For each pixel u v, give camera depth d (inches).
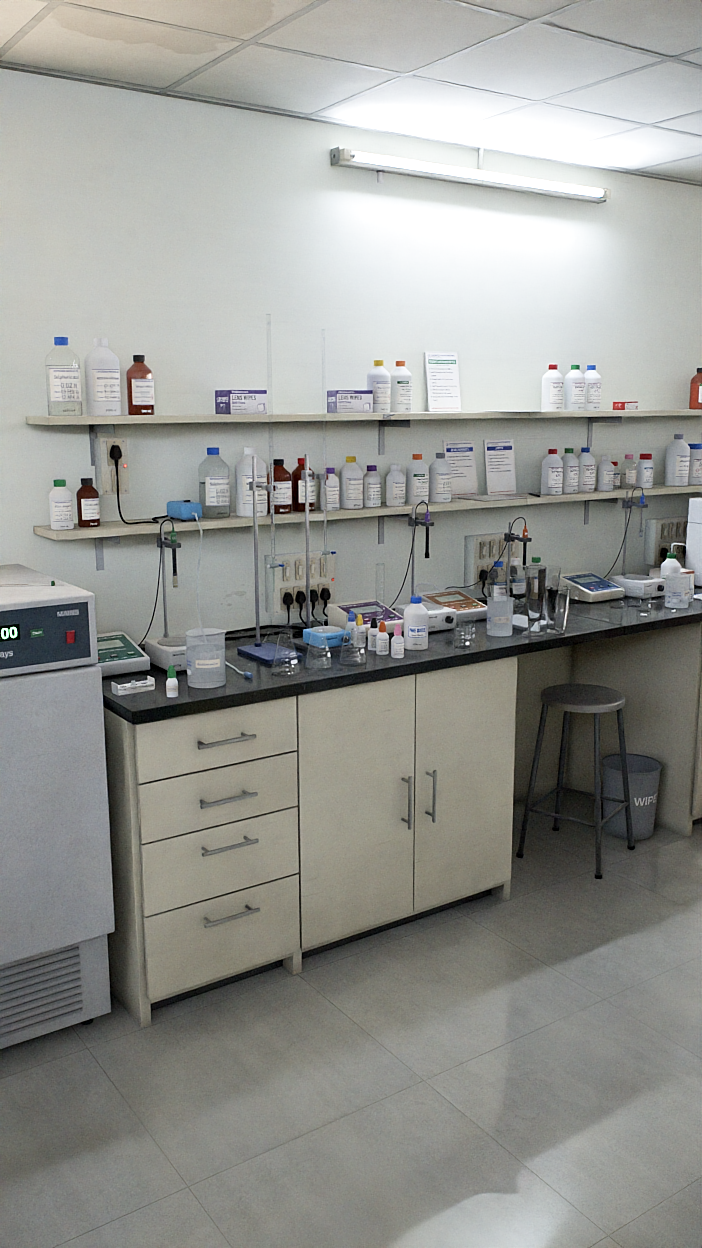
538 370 163.11
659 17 98.88
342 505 141.79
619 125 137.54
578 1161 92.52
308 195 135.97
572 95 123.97
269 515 133.84
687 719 158.49
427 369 150.64
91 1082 103.52
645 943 129.66
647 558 183.25
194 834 111.21
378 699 122.04
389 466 150.31
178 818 109.80
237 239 131.48
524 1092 101.79
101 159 120.50
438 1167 91.86
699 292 180.73
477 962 125.41
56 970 108.00
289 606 141.00
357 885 124.96
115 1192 89.08
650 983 120.75
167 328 128.30
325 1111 99.16
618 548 180.07
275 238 134.37
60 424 115.05
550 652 173.88
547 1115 98.50
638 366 175.37
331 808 120.85
